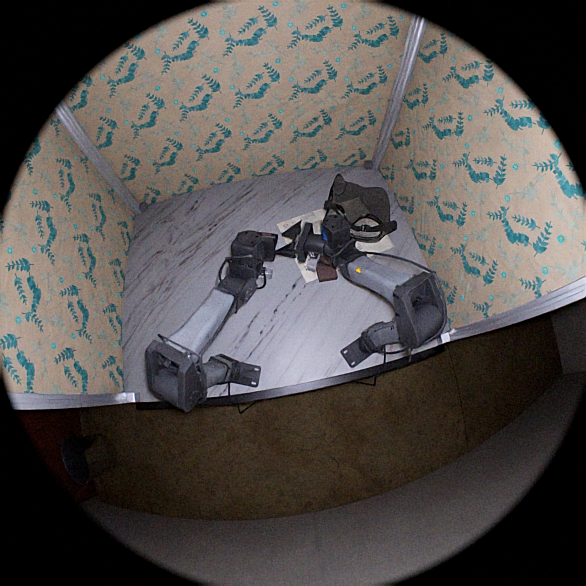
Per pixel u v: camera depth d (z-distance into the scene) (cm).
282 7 30.7
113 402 56.4
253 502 114.6
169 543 72.6
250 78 54.2
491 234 48.6
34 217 34.6
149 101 50.1
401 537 65.8
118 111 47.9
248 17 32.5
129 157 68.2
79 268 55.7
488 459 97.3
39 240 37.4
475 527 48.6
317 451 128.5
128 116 51.7
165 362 34.8
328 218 54.5
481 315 58.2
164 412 135.0
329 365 72.9
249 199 96.0
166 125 62.1
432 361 147.2
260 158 90.8
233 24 33.8
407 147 74.8
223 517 108.7
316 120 76.2
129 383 69.2
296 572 55.9
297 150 90.3
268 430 133.5
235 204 95.2
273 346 75.0
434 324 36.2
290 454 127.9
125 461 118.2
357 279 51.5
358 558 59.4
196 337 35.8
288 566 60.9
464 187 53.9
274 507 113.5
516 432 105.7
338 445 129.7
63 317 46.1
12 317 26.8
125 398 64.1
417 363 147.1
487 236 50.4
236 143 80.1
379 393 141.0
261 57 47.2
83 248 58.0
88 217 60.4
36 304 35.8
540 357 141.7
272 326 77.3
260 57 47.2
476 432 125.7
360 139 88.0
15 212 27.1
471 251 58.5
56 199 43.0
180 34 31.9
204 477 119.9
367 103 69.4
